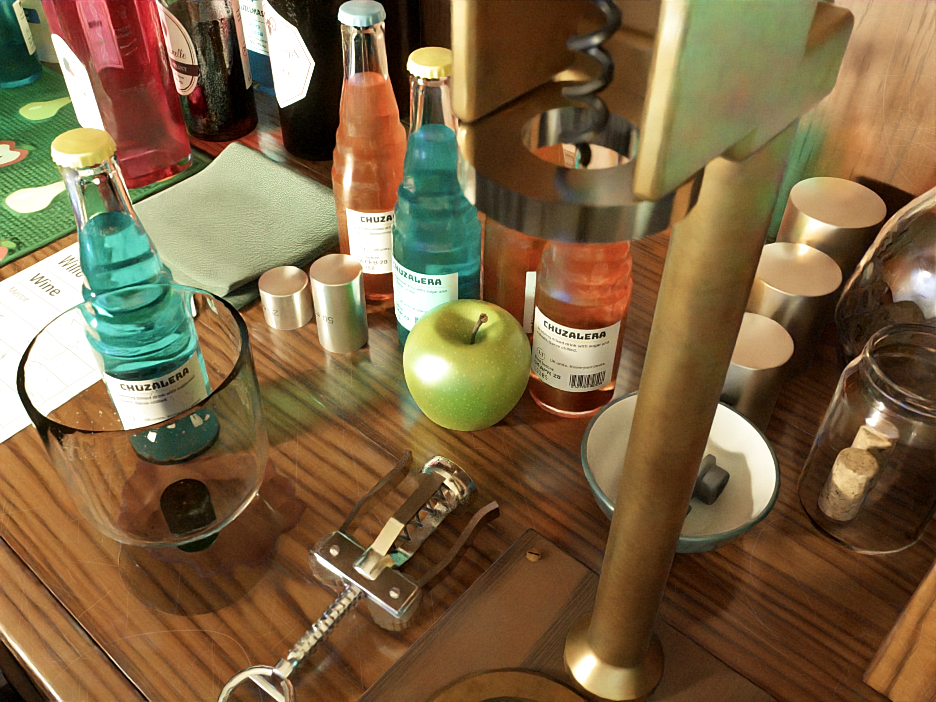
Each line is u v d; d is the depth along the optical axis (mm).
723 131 157
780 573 484
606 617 382
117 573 480
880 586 478
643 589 358
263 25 834
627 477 324
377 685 416
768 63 158
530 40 171
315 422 563
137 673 438
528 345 533
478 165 160
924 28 562
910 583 480
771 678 439
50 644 449
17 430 555
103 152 407
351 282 574
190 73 773
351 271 581
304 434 555
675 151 145
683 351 270
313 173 783
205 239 691
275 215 716
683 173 152
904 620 397
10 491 520
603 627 388
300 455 543
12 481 526
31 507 512
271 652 447
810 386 591
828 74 187
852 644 453
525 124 172
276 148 815
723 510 503
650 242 711
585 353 525
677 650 430
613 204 151
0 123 842
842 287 617
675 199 156
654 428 296
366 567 454
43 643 449
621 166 160
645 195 149
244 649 448
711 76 142
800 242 605
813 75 180
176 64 775
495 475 533
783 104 174
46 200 743
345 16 525
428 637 434
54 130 832
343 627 457
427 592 460
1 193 753
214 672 439
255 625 458
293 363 603
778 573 484
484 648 430
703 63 137
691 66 135
